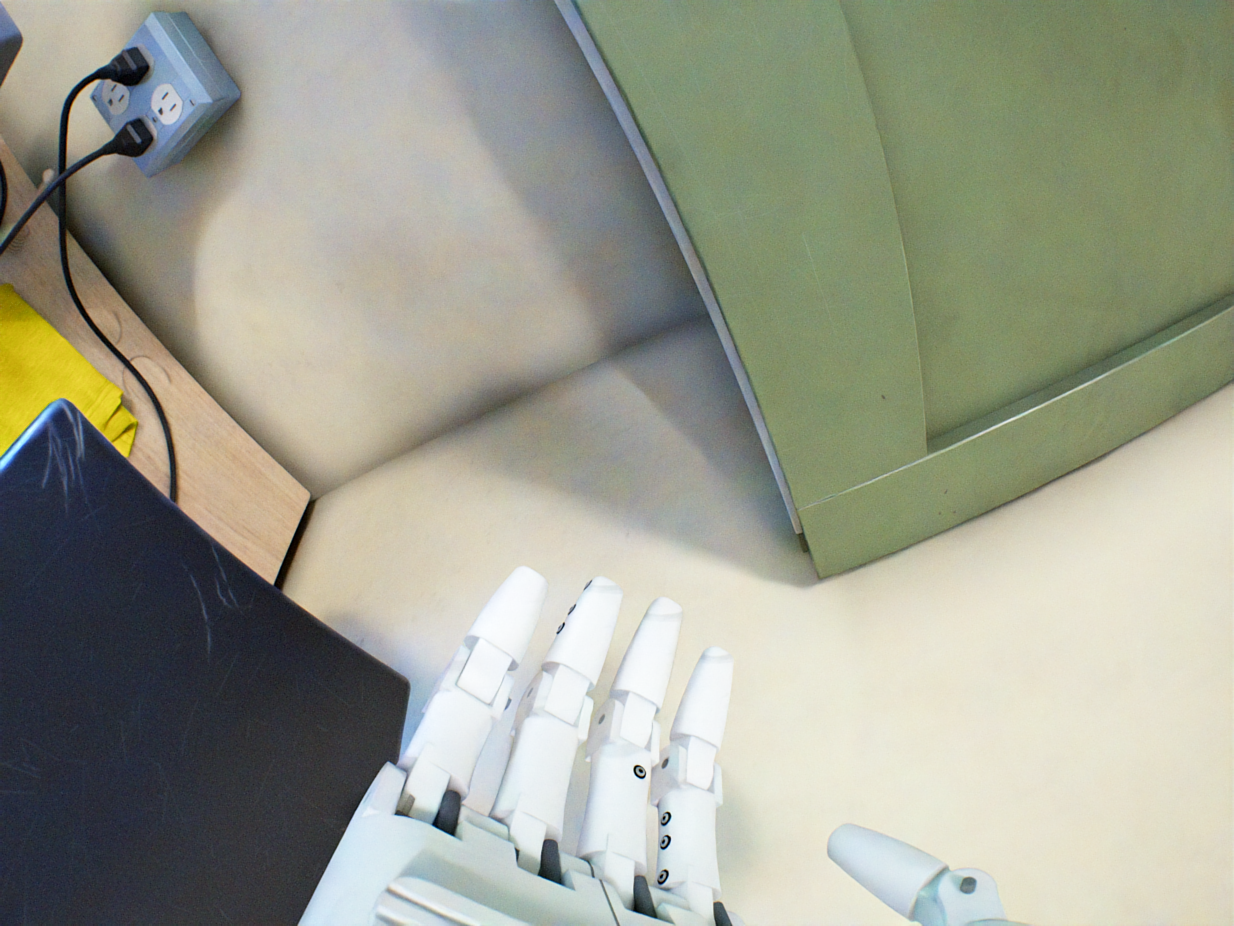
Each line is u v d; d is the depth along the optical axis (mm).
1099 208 131
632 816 95
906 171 130
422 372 533
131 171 351
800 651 249
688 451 387
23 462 97
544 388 548
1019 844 138
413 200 417
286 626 173
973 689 192
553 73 357
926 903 69
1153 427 210
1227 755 103
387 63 338
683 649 281
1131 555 183
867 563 262
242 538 490
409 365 526
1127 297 153
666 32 102
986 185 130
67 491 109
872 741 201
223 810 117
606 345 525
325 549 544
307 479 624
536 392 550
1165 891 88
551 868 72
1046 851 130
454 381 543
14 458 94
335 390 540
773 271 144
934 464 198
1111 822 121
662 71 108
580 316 502
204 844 105
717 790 115
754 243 138
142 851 86
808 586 271
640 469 397
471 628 115
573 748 104
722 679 139
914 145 124
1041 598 199
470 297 482
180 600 136
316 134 367
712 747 125
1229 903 66
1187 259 139
